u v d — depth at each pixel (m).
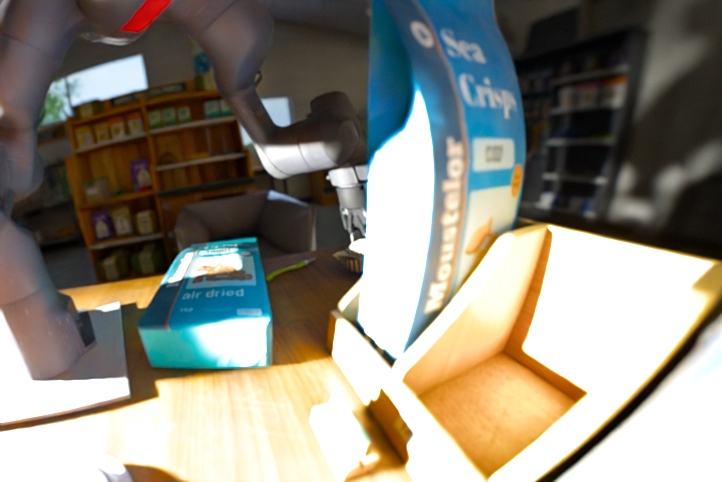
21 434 0.255
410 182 0.167
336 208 3.760
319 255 0.633
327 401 0.247
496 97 0.127
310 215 1.107
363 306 0.267
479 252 0.167
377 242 0.226
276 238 1.361
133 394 0.318
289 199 1.353
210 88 1.998
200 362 0.335
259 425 0.242
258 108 0.401
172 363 0.345
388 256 0.212
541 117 1.477
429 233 0.161
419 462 0.132
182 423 0.264
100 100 2.072
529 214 1.694
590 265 0.098
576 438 0.051
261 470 0.192
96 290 0.678
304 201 4.497
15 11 0.188
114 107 2.243
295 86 3.820
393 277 0.208
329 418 0.203
